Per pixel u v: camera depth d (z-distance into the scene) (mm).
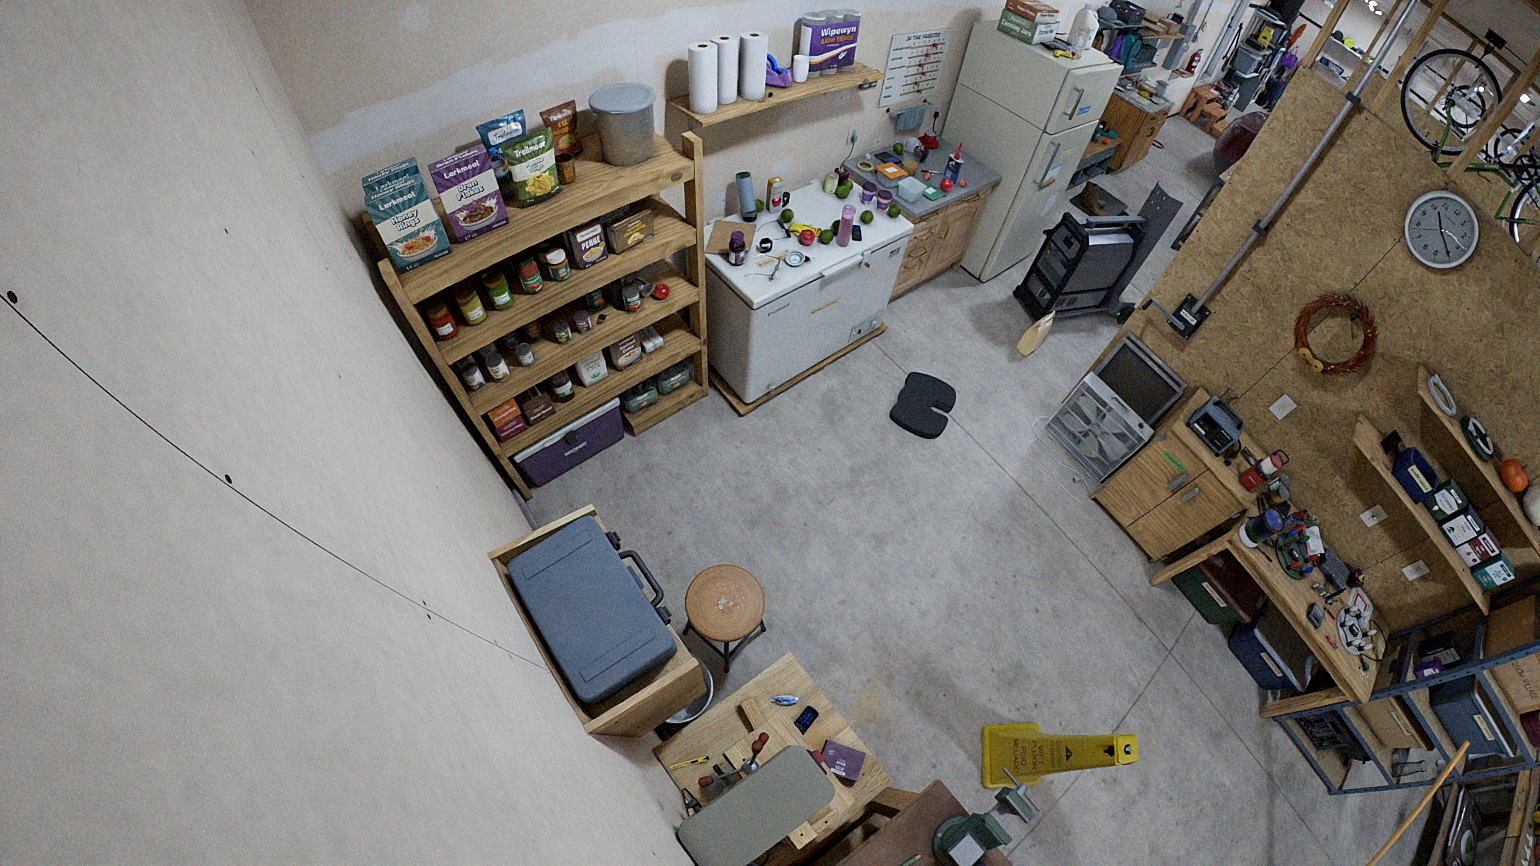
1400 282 1319
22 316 143
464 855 315
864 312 3246
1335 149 1336
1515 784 1273
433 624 578
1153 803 2078
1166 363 2549
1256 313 1978
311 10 1099
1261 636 2218
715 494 2971
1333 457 1868
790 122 2672
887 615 2644
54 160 182
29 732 85
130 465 203
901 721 2370
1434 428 1364
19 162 148
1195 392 2462
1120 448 2800
